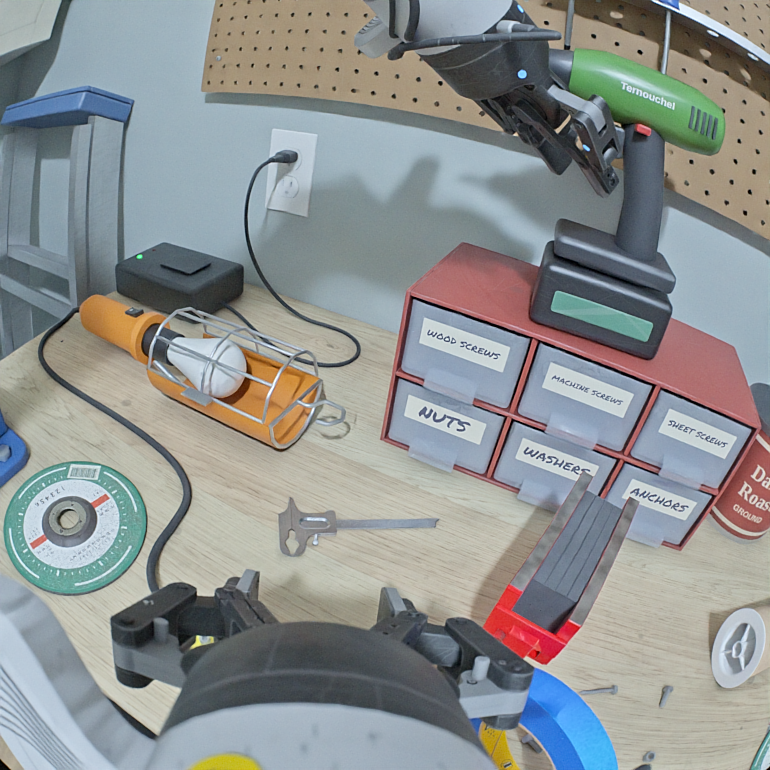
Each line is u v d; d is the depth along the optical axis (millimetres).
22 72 751
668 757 237
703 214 457
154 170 730
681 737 252
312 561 386
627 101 300
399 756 57
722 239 458
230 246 740
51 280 1007
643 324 375
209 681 83
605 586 393
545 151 361
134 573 339
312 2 483
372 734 63
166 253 693
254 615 154
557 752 173
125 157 742
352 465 481
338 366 606
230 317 667
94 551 341
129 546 355
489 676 147
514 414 441
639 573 406
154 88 653
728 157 392
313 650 93
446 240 606
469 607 368
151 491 411
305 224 672
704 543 439
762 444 398
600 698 299
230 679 81
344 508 437
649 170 331
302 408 512
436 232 606
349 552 399
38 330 1143
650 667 319
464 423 465
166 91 648
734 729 238
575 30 398
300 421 506
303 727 62
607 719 281
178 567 355
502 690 139
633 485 421
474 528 437
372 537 415
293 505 424
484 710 135
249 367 531
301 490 446
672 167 430
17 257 821
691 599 378
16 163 750
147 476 424
